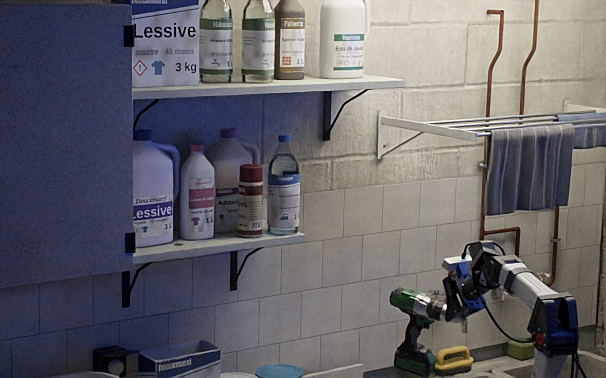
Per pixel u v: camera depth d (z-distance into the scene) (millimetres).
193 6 3005
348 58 3313
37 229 2699
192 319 3345
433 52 3702
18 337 3057
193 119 3256
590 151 4177
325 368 3647
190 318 3341
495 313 4028
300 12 3231
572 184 4140
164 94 2916
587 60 4093
